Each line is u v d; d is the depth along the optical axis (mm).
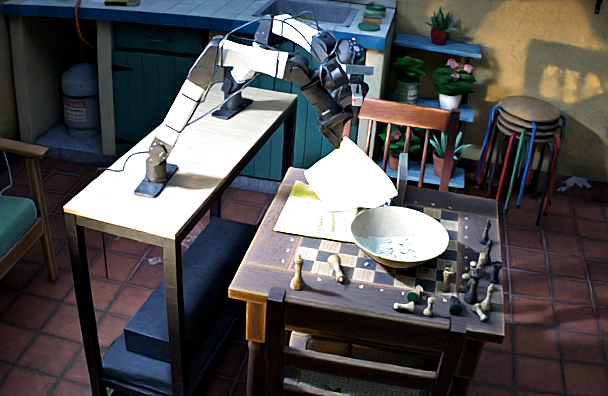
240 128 2368
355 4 3487
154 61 3329
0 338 2468
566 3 3266
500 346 2642
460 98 3316
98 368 2157
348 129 2319
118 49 3372
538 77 3487
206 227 2794
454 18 3438
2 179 3526
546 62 3439
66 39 3887
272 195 3564
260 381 1843
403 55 3432
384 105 2278
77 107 3713
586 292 2982
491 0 3350
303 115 3310
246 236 2757
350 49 1978
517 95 3463
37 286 2769
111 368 2195
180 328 1944
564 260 3203
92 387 2201
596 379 2482
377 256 1683
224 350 2539
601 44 3322
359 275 1733
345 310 1322
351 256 1804
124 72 3391
